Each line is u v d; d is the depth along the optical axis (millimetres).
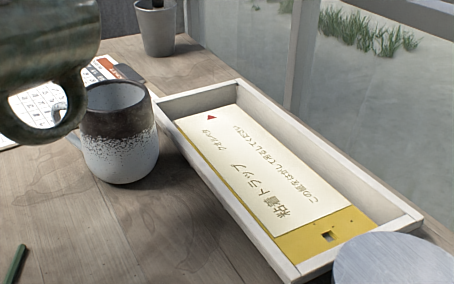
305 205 441
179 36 866
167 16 735
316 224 421
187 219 442
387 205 420
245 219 394
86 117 426
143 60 770
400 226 388
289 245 399
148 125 452
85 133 440
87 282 381
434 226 436
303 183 469
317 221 424
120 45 826
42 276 387
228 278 383
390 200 416
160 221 440
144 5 776
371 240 337
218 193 428
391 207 416
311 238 406
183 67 746
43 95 652
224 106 608
